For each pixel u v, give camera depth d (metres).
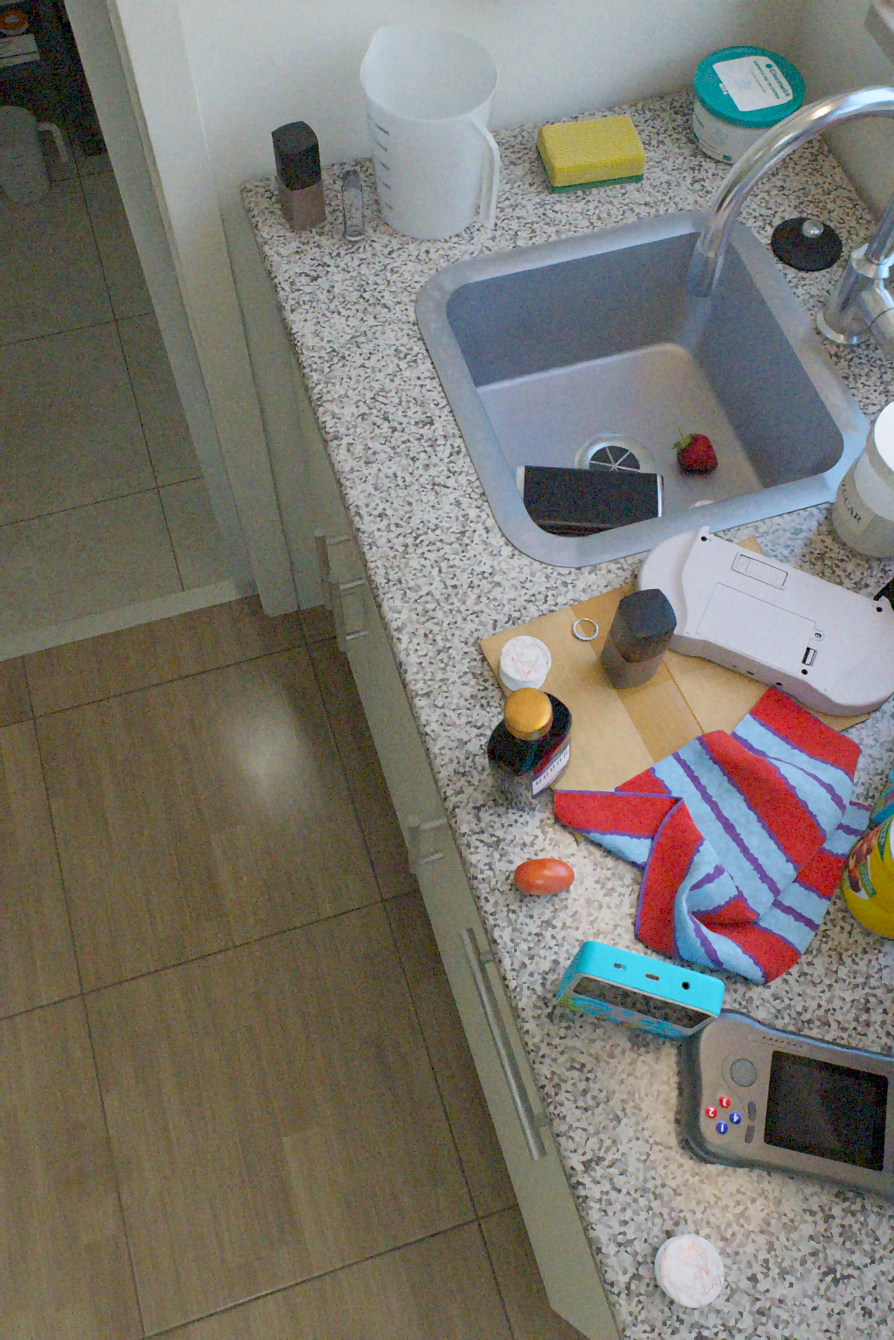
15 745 1.817
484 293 1.094
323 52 1.049
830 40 1.143
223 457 1.589
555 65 1.141
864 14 1.083
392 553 0.948
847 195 1.142
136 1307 1.485
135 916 1.705
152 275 1.300
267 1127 1.583
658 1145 0.756
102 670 1.878
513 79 1.140
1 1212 1.529
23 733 1.826
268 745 1.828
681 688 0.896
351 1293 1.499
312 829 1.770
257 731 1.838
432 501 0.971
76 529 1.993
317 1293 1.498
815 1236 0.735
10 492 2.023
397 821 1.779
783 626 0.890
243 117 1.083
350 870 1.743
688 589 0.902
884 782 0.871
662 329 1.217
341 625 1.307
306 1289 1.499
